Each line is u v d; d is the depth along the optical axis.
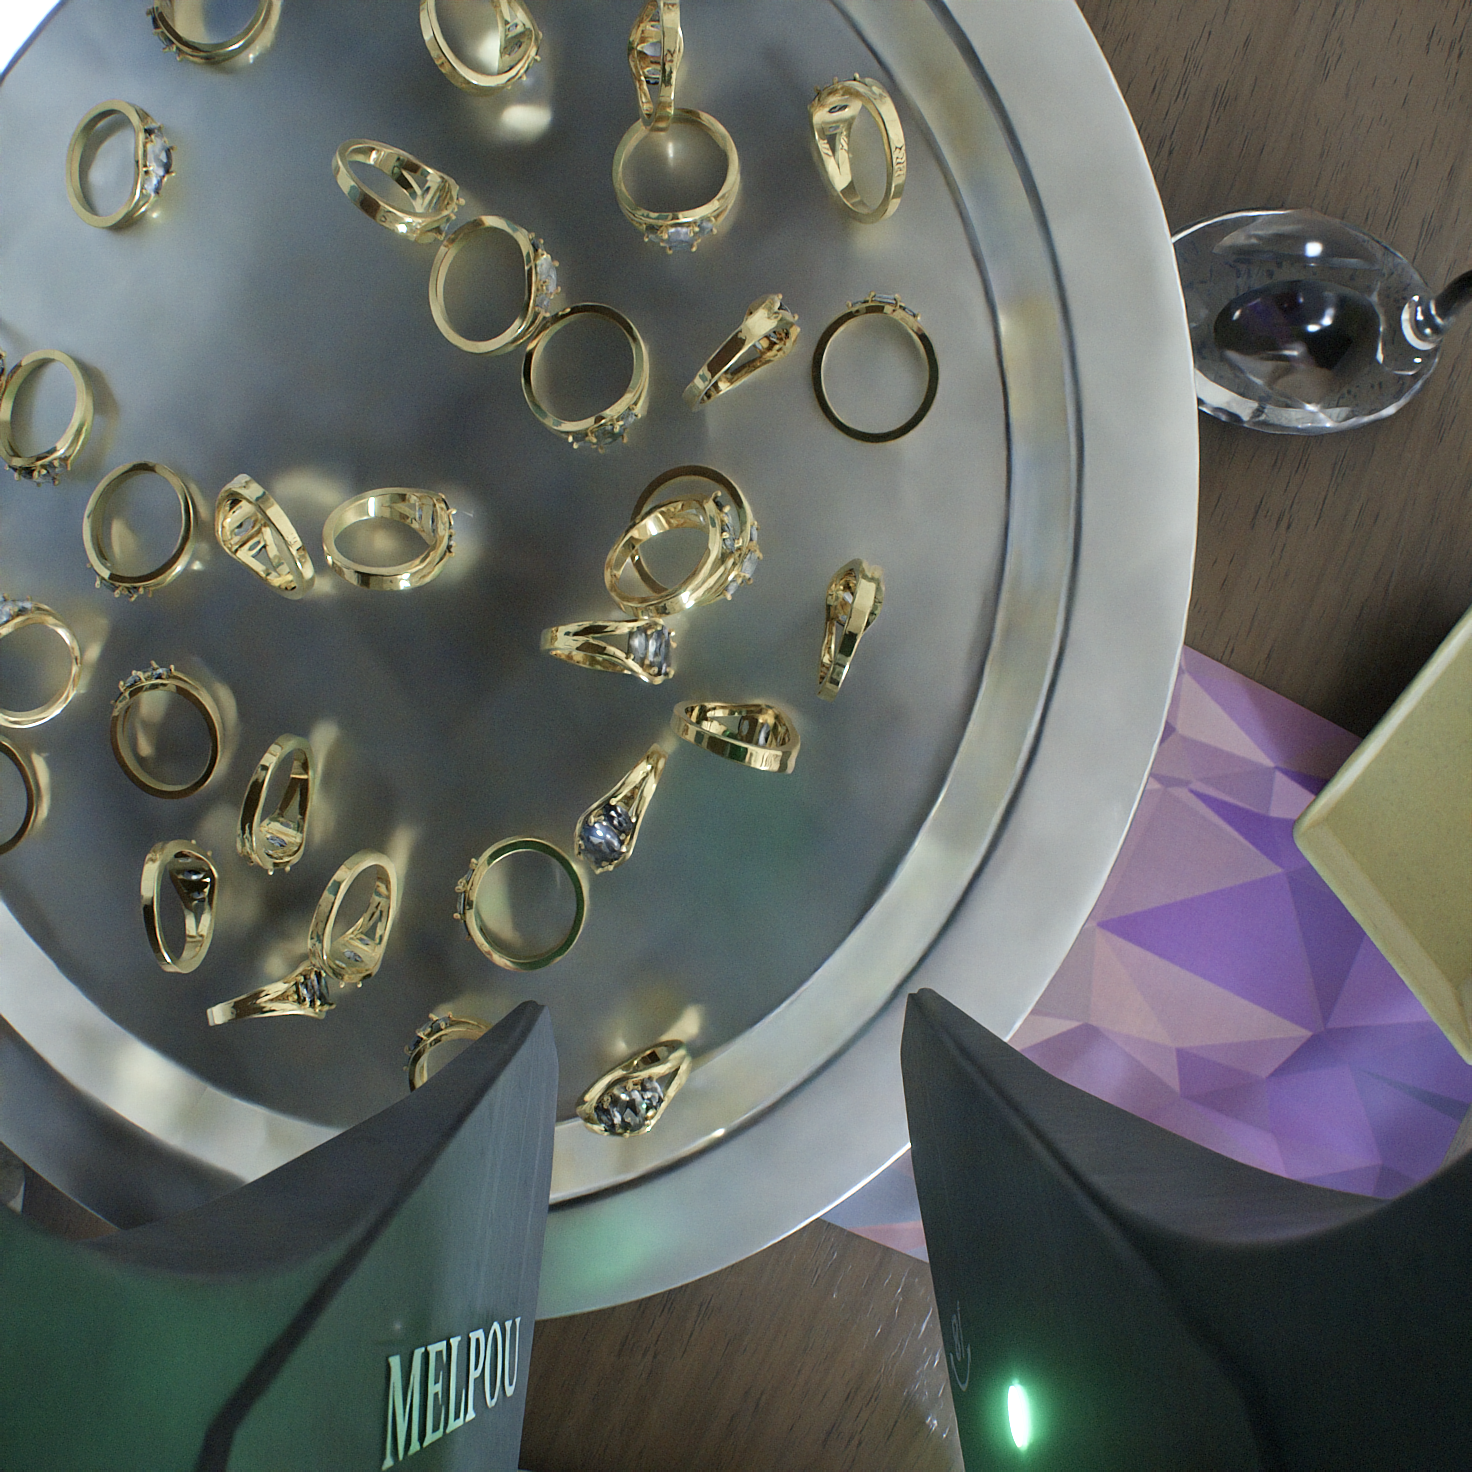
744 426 0.212
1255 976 0.323
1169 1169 0.080
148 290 0.213
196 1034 0.228
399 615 0.218
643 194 0.208
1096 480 0.196
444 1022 0.217
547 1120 0.137
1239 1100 0.327
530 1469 0.346
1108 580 0.198
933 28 0.192
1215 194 0.302
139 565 0.219
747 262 0.209
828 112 0.198
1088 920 0.322
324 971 0.206
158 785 0.220
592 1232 0.214
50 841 0.225
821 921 0.220
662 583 0.215
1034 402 0.204
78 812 0.224
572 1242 0.214
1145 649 0.200
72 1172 0.218
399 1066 0.226
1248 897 0.320
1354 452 0.308
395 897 0.221
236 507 0.208
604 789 0.219
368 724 0.220
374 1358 0.074
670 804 0.219
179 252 0.212
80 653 0.217
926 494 0.212
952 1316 0.117
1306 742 0.315
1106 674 0.200
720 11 0.204
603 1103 0.205
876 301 0.201
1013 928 0.205
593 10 0.205
